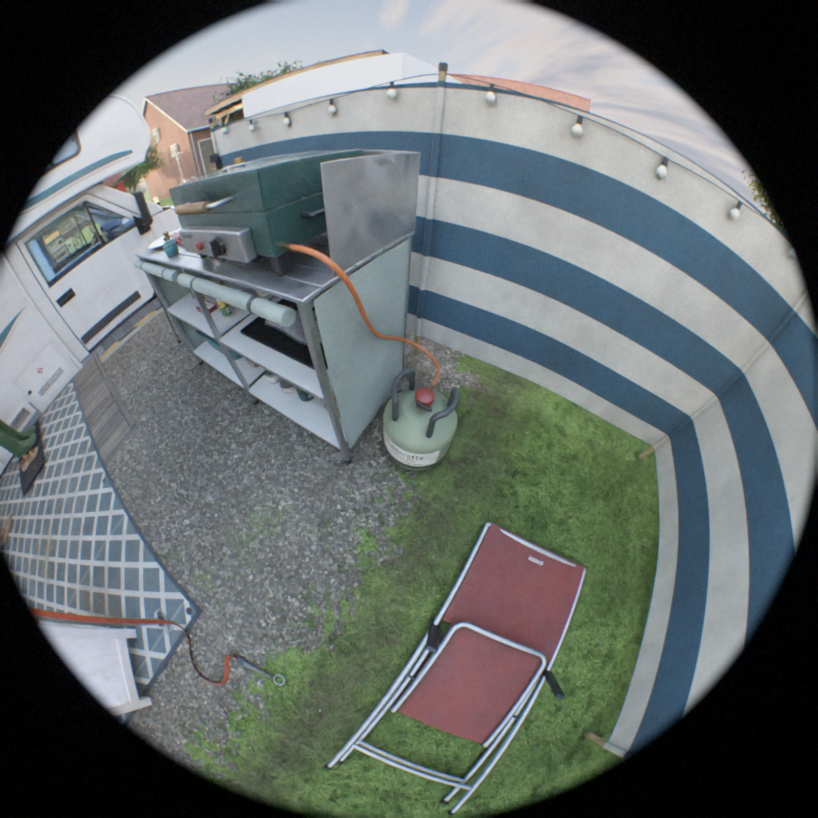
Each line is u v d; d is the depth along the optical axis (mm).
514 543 923
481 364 1516
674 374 775
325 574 867
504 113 510
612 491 1063
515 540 929
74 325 1321
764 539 276
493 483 1103
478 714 528
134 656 499
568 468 1142
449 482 1104
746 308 429
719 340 568
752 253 318
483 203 789
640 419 1012
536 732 466
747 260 344
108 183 1256
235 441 1168
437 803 288
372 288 695
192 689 498
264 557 880
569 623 706
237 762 332
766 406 406
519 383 1444
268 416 1260
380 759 408
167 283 1045
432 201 857
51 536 666
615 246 637
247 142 917
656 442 1030
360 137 753
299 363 861
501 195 736
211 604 735
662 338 727
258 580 824
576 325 934
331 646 708
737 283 413
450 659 653
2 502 604
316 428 1097
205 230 468
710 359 632
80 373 1408
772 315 354
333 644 713
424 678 625
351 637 734
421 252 1062
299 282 527
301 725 500
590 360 997
